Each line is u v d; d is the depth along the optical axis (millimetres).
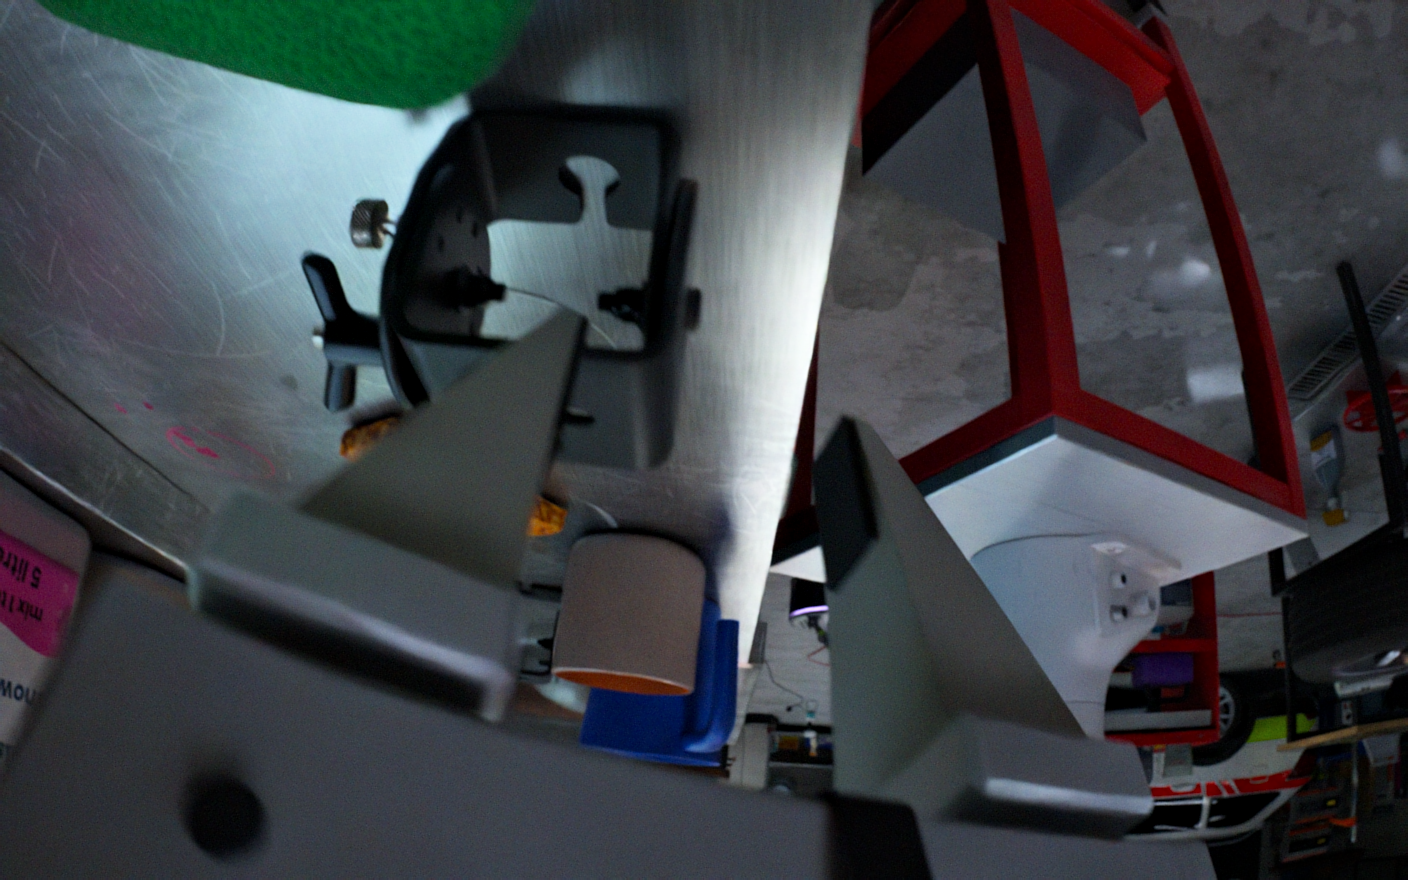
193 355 326
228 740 51
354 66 127
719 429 339
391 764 56
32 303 293
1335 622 1290
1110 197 1416
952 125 919
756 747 10354
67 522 433
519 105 189
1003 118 647
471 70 132
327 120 195
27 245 251
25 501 387
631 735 526
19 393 350
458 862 53
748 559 497
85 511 426
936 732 94
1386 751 4187
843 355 2048
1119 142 891
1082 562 665
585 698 967
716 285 250
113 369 349
